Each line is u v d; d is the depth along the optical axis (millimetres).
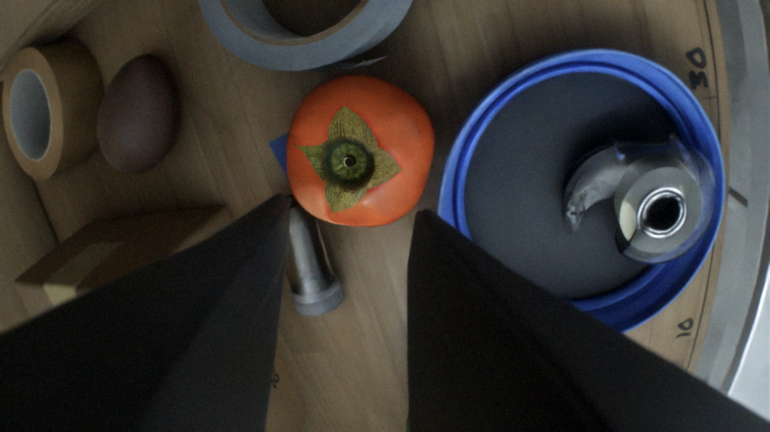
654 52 185
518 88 201
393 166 190
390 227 263
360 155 194
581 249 242
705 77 181
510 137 222
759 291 207
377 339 306
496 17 197
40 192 316
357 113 182
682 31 174
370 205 199
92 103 244
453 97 222
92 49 240
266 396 57
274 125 246
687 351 267
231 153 259
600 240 237
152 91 205
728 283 1143
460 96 221
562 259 248
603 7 181
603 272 247
